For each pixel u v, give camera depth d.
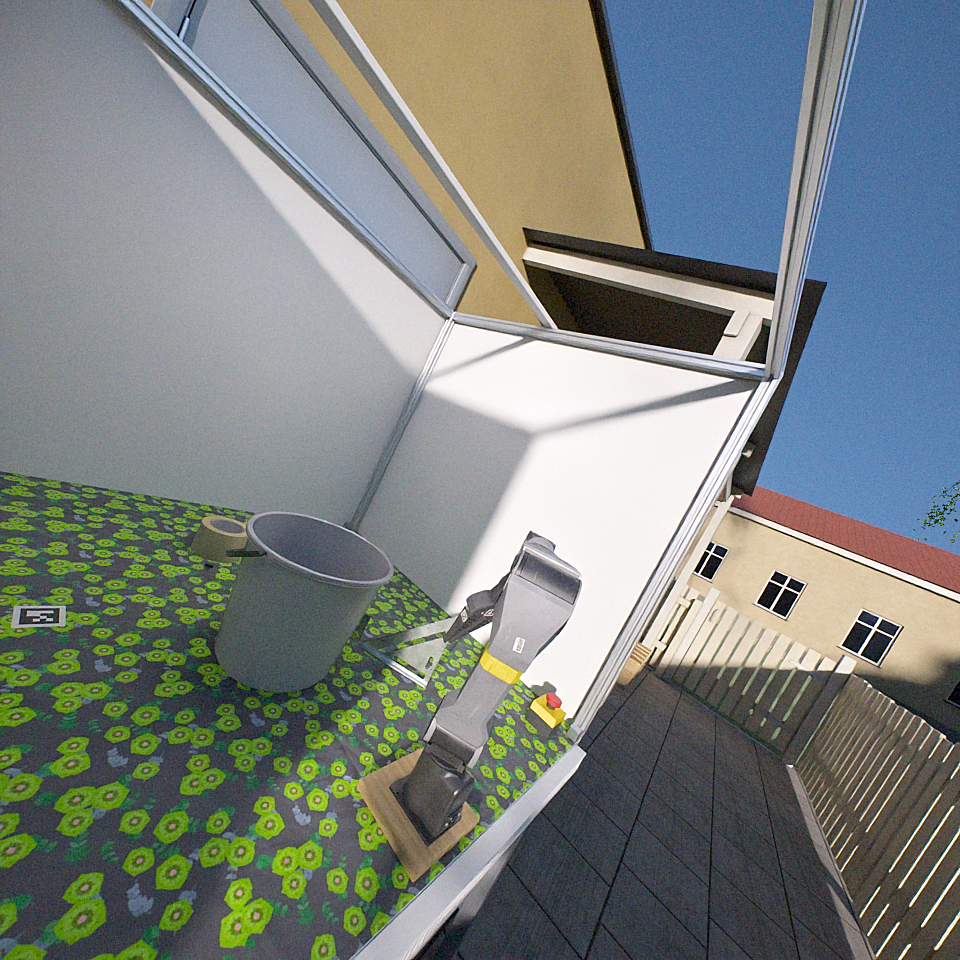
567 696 1.013
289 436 1.306
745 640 3.987
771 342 0.758
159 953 0.331
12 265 0.767
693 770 2.675
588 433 1.136
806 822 2.738
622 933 1.345
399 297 1.385
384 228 1.429
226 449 1.183
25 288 0.790
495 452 1.318
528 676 1.085
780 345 0.754
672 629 4.374
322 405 1.345
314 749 0.584
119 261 0.867
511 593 0.431
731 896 1.745
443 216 1.580
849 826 2.386
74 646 0.558
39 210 0.764
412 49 1.255
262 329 1.121
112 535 0.841
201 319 1.012
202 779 0.474
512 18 1.450
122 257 0.868
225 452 1.185
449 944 1.004
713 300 1.436
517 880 1.347
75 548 0.749
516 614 0.429
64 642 0.557
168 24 0.875
